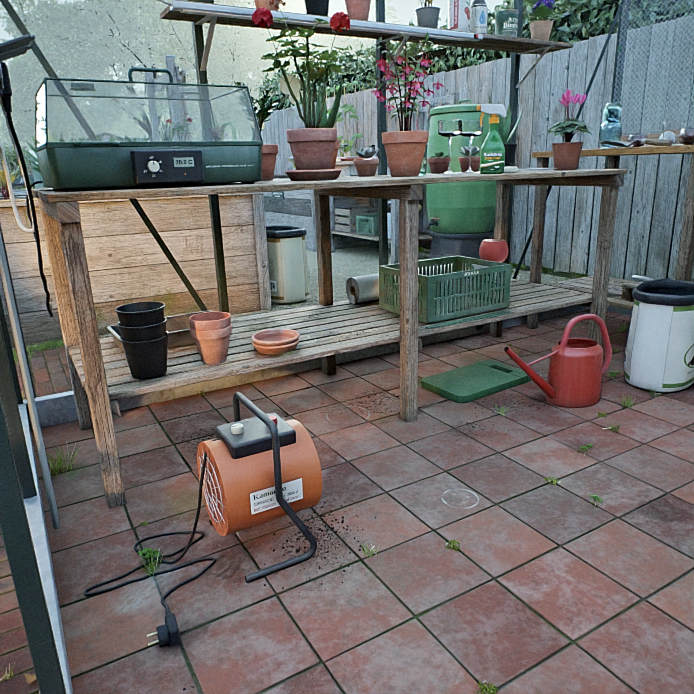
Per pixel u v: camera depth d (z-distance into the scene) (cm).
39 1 4038.0
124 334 155.8
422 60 186.6
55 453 185.0
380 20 232.0
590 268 416.2
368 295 238.0
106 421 147.7
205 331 165.3
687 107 340.0
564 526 140.8
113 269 313.1
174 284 331.6
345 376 245.1
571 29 579.1
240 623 113.6
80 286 137.0
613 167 308.0
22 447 137.2
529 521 143.1
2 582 127.1
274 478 123.3
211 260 339.1
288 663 104.1
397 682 99.7
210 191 145.4
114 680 101.7
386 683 99.5
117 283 315.9
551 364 209.2
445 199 439.4
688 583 120.8
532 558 130.0
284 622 113.5
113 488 152.8
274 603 118.5
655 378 215.3
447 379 229.9
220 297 226.2
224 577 126.6
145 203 313.1
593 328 242.4
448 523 143.5
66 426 204.7
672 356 211.3
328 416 206.4
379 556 131.9
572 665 102.0
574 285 301.8
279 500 124.0
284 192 643.0
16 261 289.2
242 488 121.7
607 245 231.1
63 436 197.0
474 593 119.7
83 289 137.5
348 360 263.3
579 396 205.9
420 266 235.4
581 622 111.5
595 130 393.3
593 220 407.2
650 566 126.1
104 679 102.0
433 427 195.7
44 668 82.1
